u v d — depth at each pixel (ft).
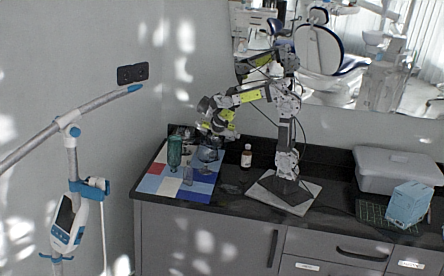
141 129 6.373
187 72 6.169
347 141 6.196
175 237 5.548
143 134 6.446
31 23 4.523
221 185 5.579
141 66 5.863
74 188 3.885
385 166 5.487
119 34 5.423
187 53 6.035
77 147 5.604
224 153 6.411
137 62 5.822
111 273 7.137
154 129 6.587
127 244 7.164
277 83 5.049
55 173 5.497
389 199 5.572
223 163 6.127
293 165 5.212
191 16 5.779
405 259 5.021
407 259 5.016
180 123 6.584
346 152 6.200
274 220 5.039
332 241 5.100
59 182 5.600
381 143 6.111
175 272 5.847
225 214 5.136
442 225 5.127
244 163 5.982
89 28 5.067
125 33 5.487
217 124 5.529
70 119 3.582
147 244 5.701
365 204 5.408
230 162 6.169
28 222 5.471
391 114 5.885
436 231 5.007
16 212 5.277
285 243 5.250
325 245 5.148
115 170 6.290
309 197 5.354
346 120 6.050
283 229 5.156
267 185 5.542
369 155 5.744
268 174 5.868
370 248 5.043
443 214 5.345
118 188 6.484
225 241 5.418
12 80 4.603
